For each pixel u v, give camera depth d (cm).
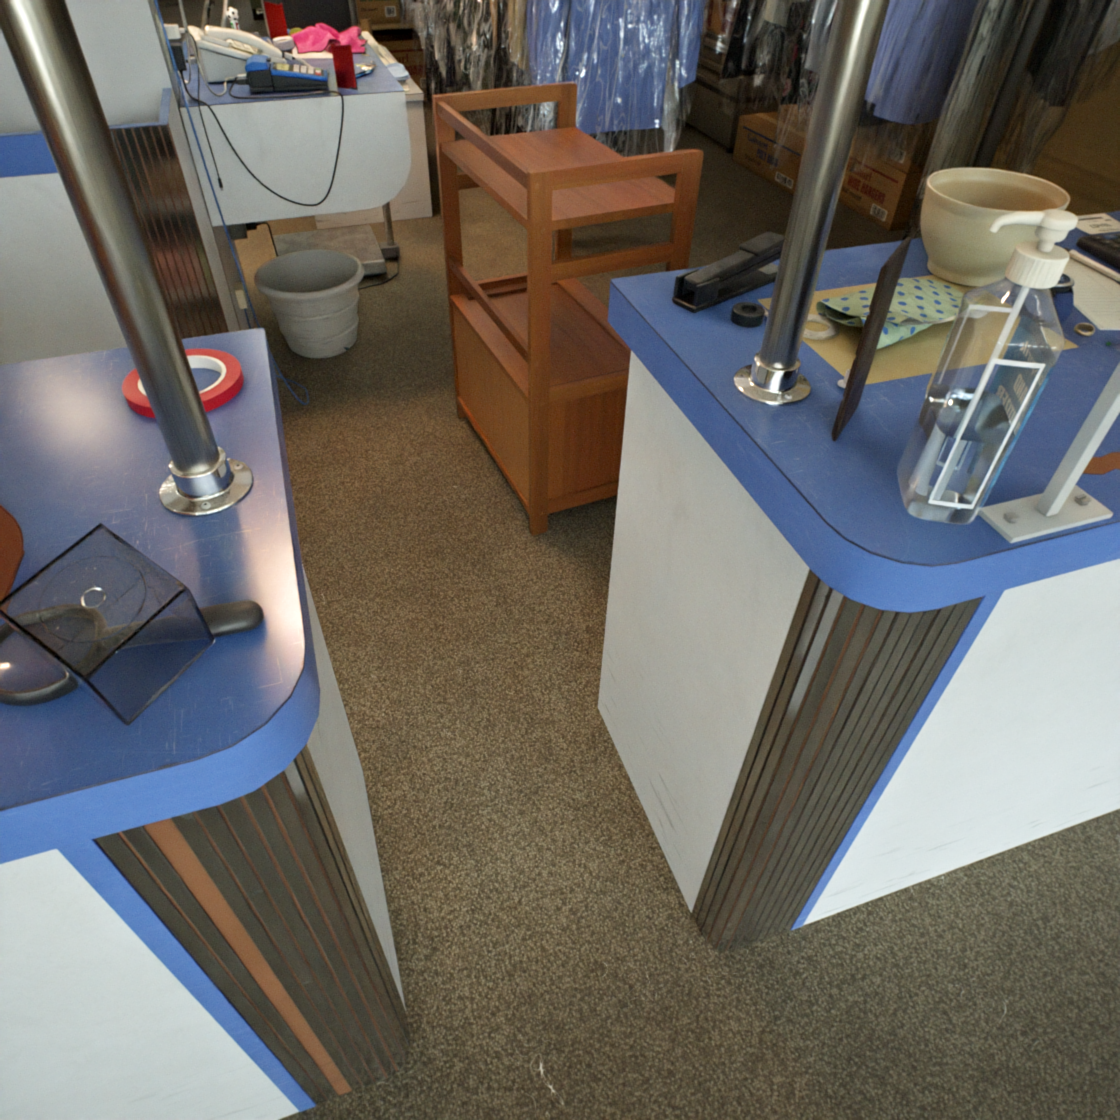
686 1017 119.6
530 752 153.6
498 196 159.6
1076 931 129.6
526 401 175.2
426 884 134.2
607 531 201.5
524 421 182.9
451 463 222.1
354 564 191.7
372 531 200.6
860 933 128.9
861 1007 120.9
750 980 123.5
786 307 73.3
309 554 194.2
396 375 257.0
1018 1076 114.5
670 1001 121.2
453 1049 116.1
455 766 151.1
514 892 133.4
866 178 359.3
